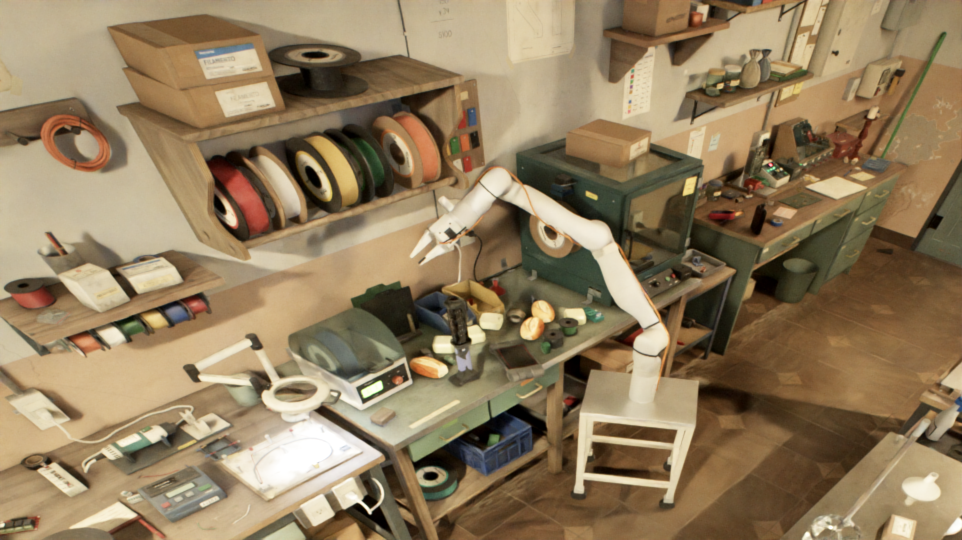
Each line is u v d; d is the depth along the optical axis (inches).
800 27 111.92
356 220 74.65
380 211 76.16
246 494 64.24
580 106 87.88
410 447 74.95
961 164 154.89
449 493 95.59
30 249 54.45
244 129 52.08
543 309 87.97
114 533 60.09
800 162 130.61
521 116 81.84
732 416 125.32
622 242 82.42
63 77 48.87
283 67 59.08
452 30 68.17
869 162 137.78
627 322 91.57
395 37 64.45
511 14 71.72
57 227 54.78
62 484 62.36
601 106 90.69
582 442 93.76
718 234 116.88
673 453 106.51
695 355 137.83
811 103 132.69
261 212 58.22
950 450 76.31
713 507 109.36
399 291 78.90
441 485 93.70
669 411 89.03
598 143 79.32
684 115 105.36
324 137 60.90
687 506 109.17
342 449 68.13
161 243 61.34
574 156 82.31
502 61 74.79
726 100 100.27
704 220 116.33
